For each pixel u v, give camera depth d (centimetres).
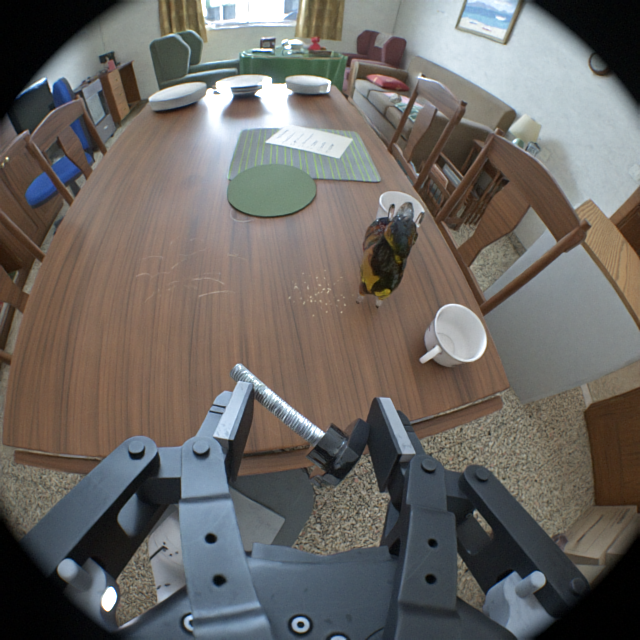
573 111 86.3
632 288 56.9
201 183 49.2
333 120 71.5
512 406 113.0
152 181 48.9
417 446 8.6
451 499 6.4
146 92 241.0
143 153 55.0
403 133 165.6
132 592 53.1
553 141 111.3
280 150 57.5
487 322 118.6
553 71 83.4
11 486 55.5
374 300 40.1
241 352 33.9
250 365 33.2
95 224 41.5
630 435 76.3
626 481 69.2
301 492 63.8
